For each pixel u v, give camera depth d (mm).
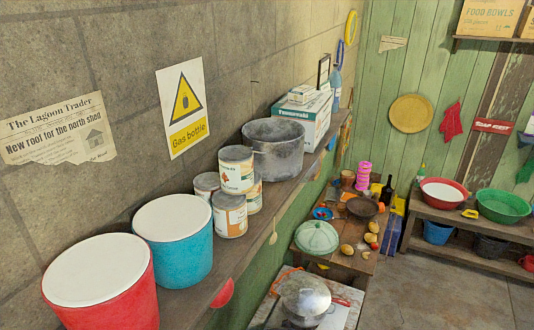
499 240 3092
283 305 1725
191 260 790
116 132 774
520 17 2491
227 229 972
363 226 2461
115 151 782
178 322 752
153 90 851
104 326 594
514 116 2806
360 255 2207
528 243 2741
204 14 966
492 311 2755
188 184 1085
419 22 2773
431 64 2882
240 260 927
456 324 2650
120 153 798
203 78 1029
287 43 1559
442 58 2825
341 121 1788
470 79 2814
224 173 951
